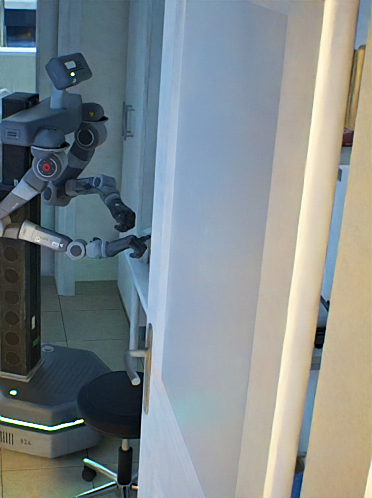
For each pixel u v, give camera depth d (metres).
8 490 2.953
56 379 3.224
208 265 1.411
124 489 2.813
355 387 0.865
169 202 1.691
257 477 1.116
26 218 2.971
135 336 3.303
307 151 0.918
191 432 1.557
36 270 3.148
